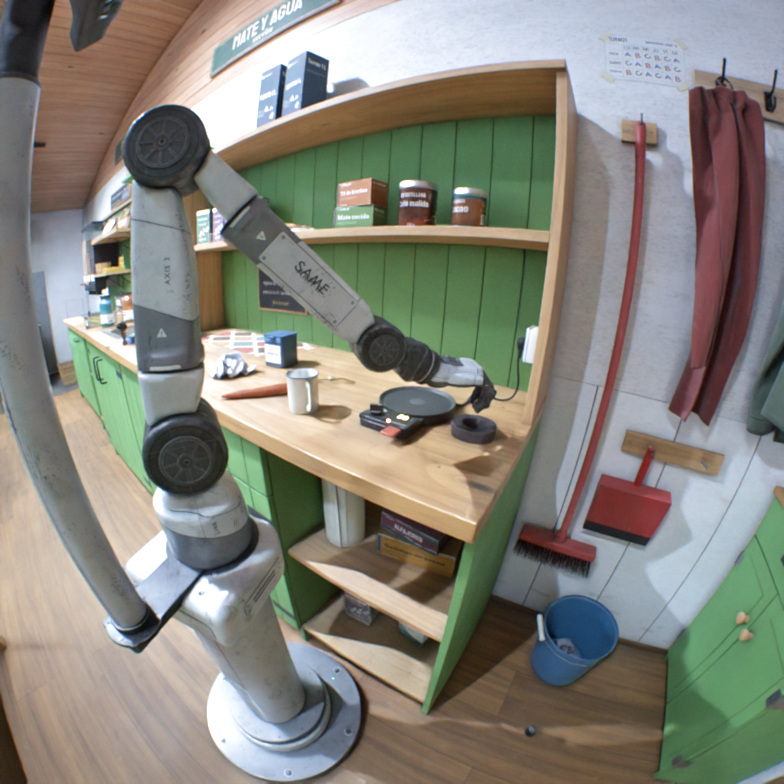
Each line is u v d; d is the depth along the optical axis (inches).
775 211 18.19
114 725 20.88
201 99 52.24
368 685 34.71
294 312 51.66
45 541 43.26
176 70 54.89
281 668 22.85
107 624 11.61
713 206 19.76
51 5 3.34
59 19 27.15
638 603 35.85
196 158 11.22
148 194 11.10
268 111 36.12
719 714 15.79
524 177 30.06
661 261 26.28
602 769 21.36
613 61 21.22
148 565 16.33
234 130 49.42
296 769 22.19
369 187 33.20
